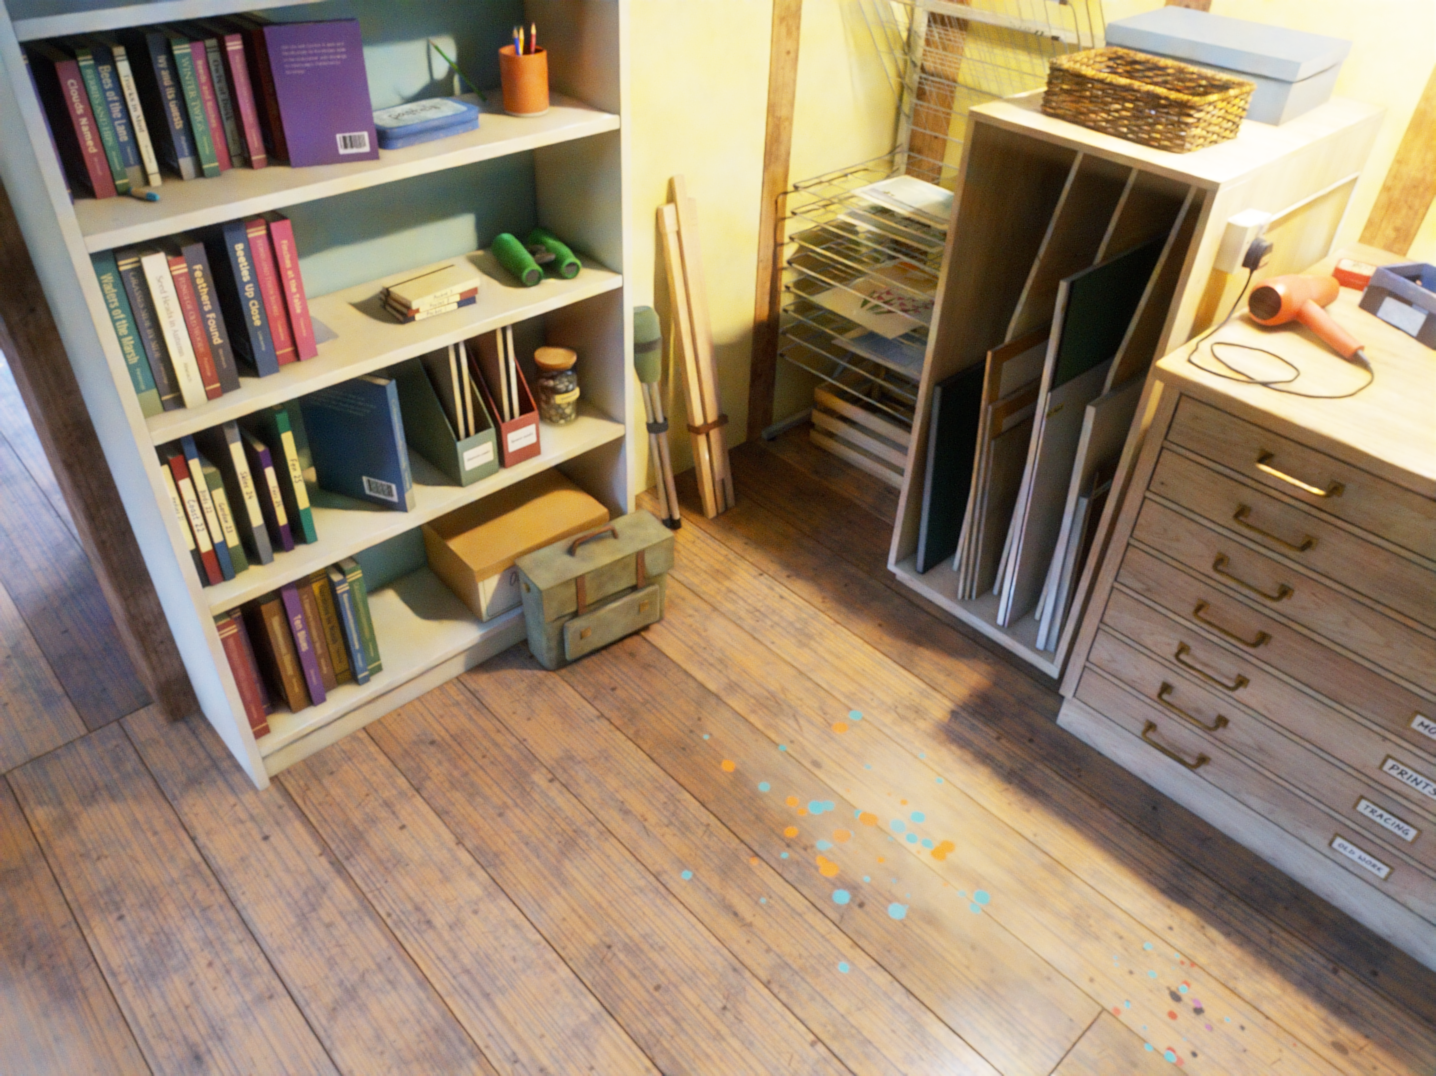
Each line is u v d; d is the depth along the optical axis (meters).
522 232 2.149
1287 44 1.892
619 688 2.252
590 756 2.102
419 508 1.971
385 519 1.941
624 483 2.327
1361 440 1.512
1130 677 2.000
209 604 1.741
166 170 1.549
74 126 1.387
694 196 2.449
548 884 1.866
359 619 2.023
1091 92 1.781
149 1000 1.669
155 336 1.511
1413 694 1.605
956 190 1.968
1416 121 1.976
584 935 1.789
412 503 1.963
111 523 1.835
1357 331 1.801
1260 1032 1.688
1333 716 1.719
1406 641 1.580
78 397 1.696
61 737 2.090
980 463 2.233
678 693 2.247
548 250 2.004
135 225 1.381
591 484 2.439
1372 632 1.614
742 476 2.905
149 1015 1.650
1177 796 2.048
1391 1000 1.738
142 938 1.754
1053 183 2.179
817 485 2.883
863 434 2.871
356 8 1.710
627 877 1.883
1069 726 2.187
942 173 2.819
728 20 2.269
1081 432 2.002
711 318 2.693
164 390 1.558
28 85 1.222
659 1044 1.644
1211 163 1.677
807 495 2.844
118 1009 1.656
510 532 2.257
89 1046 1.607
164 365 1.540
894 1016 1.694
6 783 1.996
